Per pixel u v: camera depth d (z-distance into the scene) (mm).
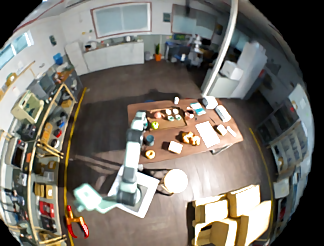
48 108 1358
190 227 1115
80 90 2773
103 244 961
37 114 1211
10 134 811
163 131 1116
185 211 1261
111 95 2538
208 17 1942
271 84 2299
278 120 1256
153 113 1161
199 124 1159
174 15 2163
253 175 1400
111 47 2720
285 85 1401
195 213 1145
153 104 1320
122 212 1277
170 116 1167
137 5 1754
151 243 1013
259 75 1672
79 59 2730
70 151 1766
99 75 3172
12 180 642
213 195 1343
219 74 1933
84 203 271
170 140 1061
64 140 1890
